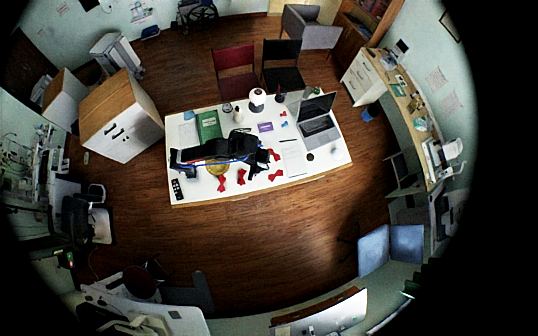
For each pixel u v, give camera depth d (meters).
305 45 2.049
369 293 0.723
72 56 2.403
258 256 1.437
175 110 2.160
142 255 1.437
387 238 0.968
